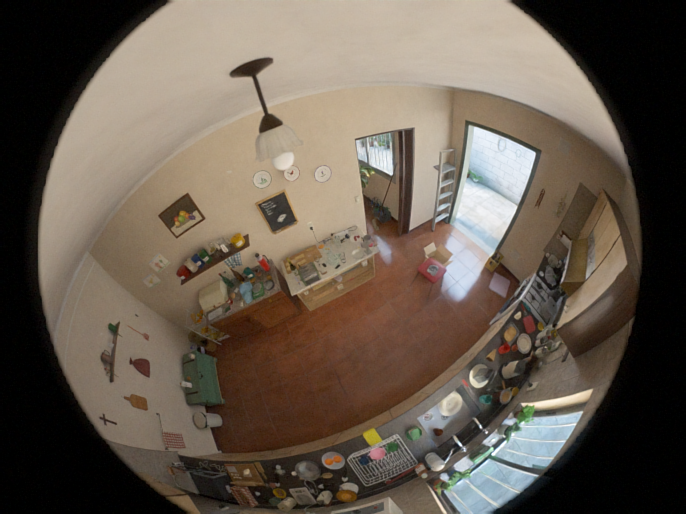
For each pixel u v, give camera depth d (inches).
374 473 22.67
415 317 89.97
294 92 43.48
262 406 68.01
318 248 94.47
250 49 5.46
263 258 81.99
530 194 56.46
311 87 41.46
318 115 55.64
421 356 75.26
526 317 42.89
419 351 77.25
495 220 122.97
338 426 58.78
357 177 81.97
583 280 16.32
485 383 34.90
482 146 136.35
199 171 48.36
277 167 15.86
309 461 27.89
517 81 8.61
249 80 12.73
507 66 5.60
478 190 155.48
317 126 58.55
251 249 80.68
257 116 46.72
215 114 24.11
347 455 30.36
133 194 35.68
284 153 15.03
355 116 61.21
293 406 67.89
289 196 73.26
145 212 42.82
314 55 10.72
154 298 64.52
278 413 65.26
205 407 62.49
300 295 91.20
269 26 3.50
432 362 71.69
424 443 28.49
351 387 71.99
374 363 78.38
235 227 69.83
